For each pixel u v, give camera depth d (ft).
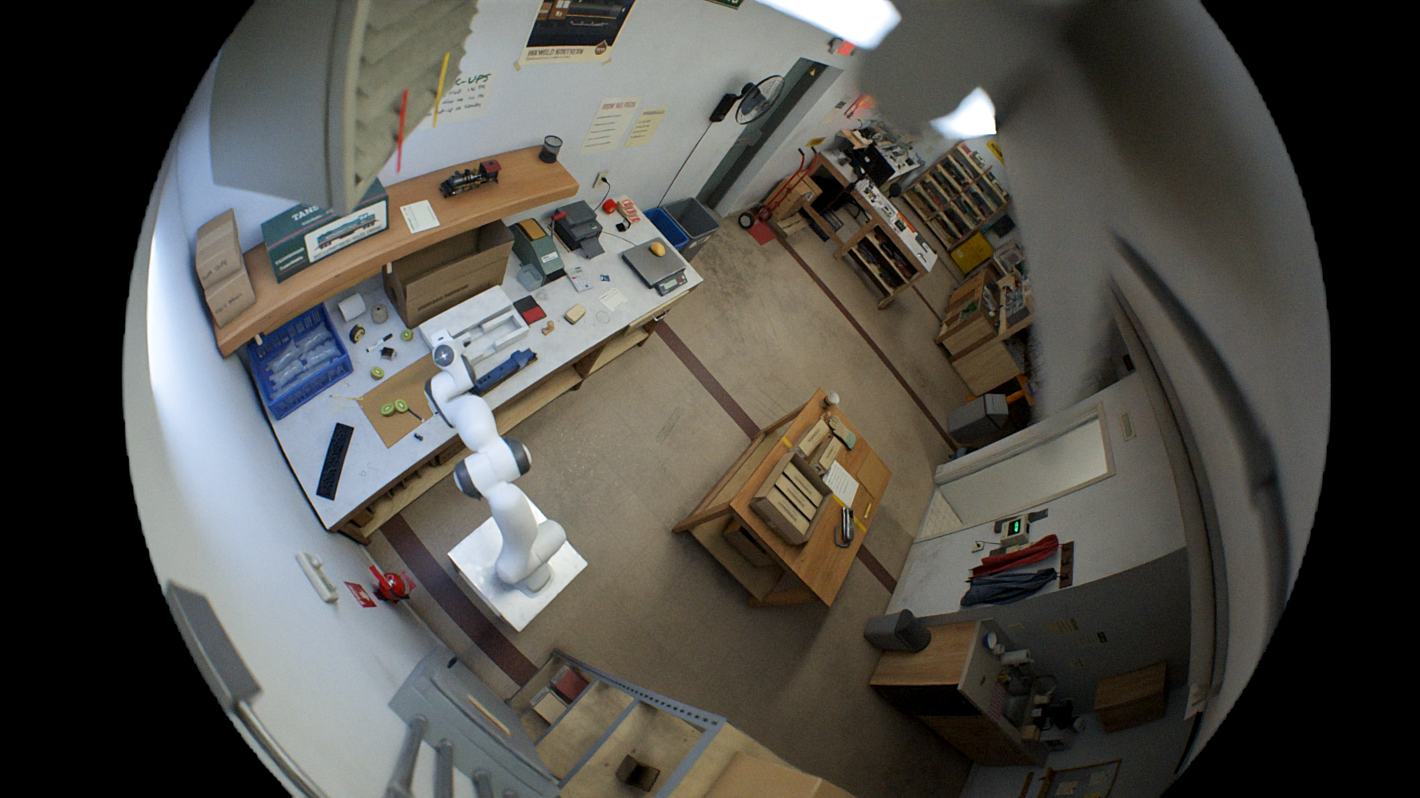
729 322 13.213
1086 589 6.779
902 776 8.683
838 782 7.856
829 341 15.653
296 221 2.692
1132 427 8.672
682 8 4.884
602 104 5.777
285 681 0.777
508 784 1.783
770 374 13.139
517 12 3.275
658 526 9.071
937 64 0.278
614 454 9.303
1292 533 0.193
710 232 11.180
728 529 9.005
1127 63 0.317
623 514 8.779
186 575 0.451
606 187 8.083
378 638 2.674
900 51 0.288
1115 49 0.319
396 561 5.923
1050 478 12.359
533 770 1.976
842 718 8.899
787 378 13.474
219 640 0.375
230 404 2.163
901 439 15.422
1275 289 0.212
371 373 4.539
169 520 0.483
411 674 2.431
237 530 1.229
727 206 15.282
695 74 6.673
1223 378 0.638
